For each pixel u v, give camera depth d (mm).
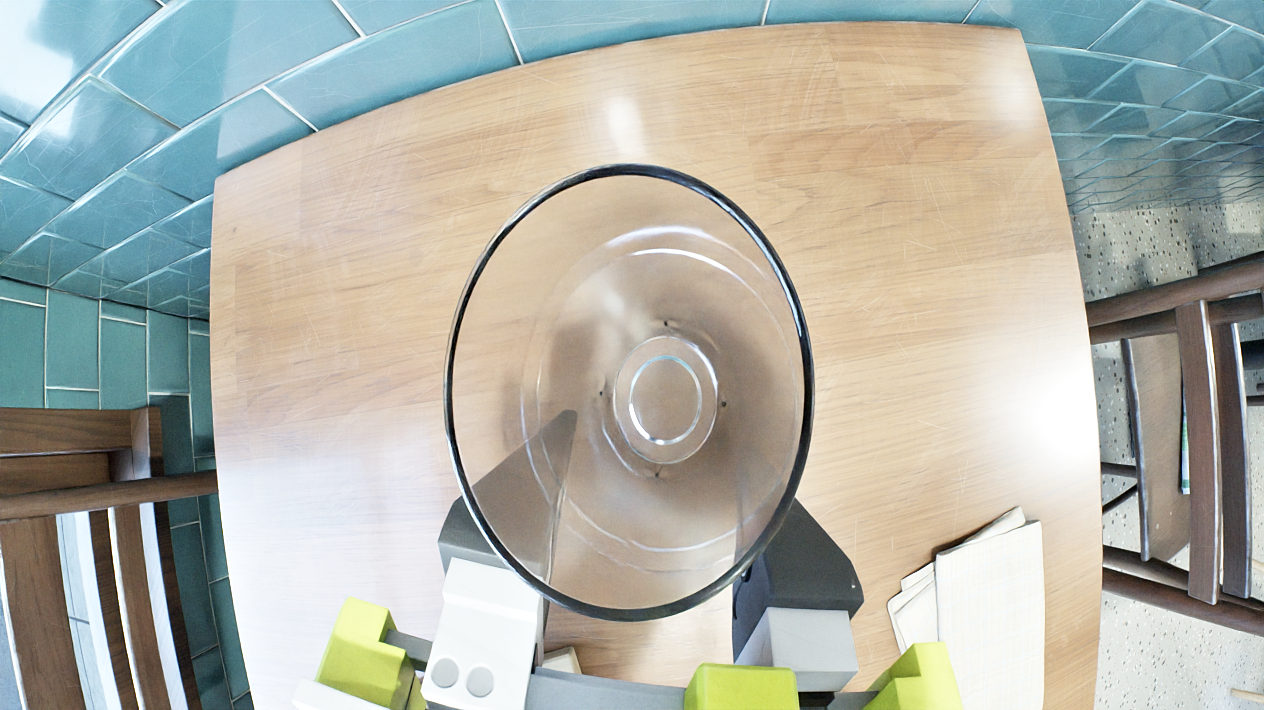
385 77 339
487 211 350
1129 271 1033
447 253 350
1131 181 786
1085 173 733
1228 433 388
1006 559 299
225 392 354
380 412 345
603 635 326
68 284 443
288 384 351
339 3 258
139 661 424
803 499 325
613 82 352
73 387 465
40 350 408
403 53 321
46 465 440
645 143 348
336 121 371
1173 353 580
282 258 358
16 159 218
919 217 334
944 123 338
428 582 334
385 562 337
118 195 335
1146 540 566
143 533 555
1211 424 371
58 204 296
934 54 342
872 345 330
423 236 352
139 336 606
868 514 322
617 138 349
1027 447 317
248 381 353
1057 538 310
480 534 110
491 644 100
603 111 351
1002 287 327
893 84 342
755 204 341
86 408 485
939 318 328
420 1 278
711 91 348
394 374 346
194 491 573
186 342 718
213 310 360
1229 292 337
